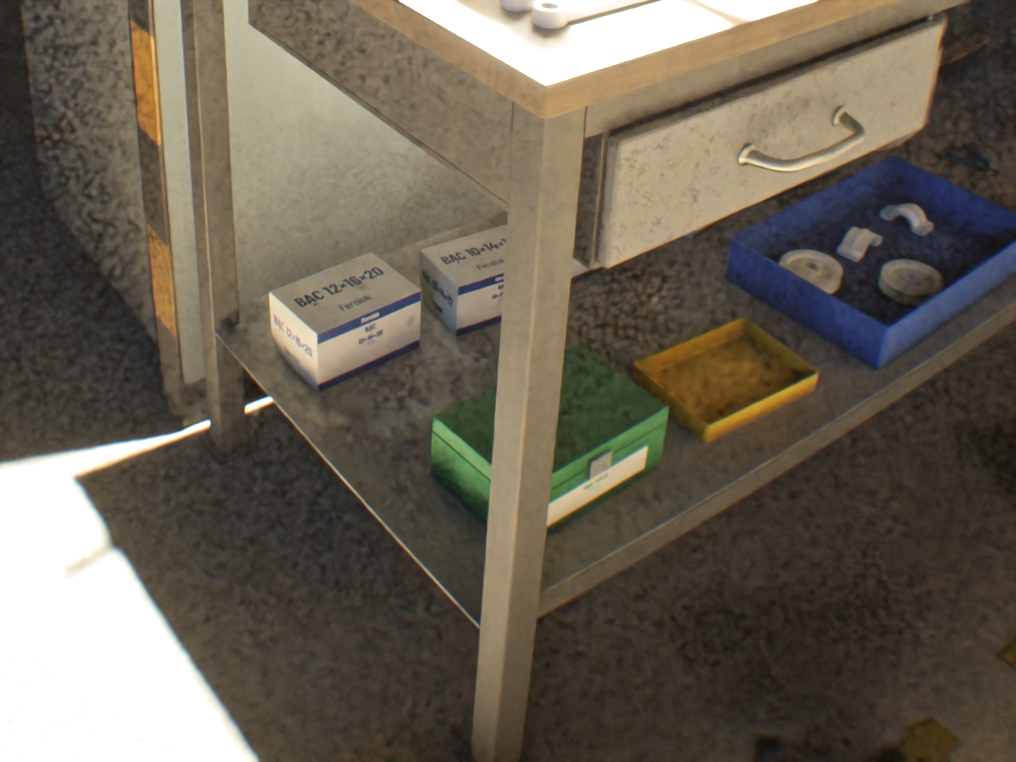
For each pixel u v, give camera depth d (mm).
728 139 1031
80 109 1949
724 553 1535
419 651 1393
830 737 1258
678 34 963
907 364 1552
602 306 1681
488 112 981
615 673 1360
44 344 1920
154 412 1783
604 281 1736
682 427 1451
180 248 1643
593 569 1252
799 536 1557
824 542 1545
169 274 1644
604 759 1248
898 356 1563
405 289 1563
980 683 1309
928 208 1891
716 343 1595
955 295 1614
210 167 1530
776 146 1076
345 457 1402
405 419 1466
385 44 1093
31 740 1248
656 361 1542
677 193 1015
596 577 1262
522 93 907
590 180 987
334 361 1507
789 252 1755
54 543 1532
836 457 1697
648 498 1341
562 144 939
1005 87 2319
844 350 1580
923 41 1165
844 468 1675
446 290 1615
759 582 1486
